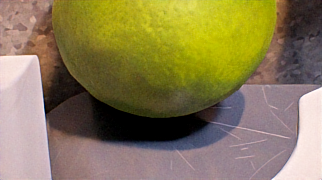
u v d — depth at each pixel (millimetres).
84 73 243
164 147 256
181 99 237
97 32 229
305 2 319
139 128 262
